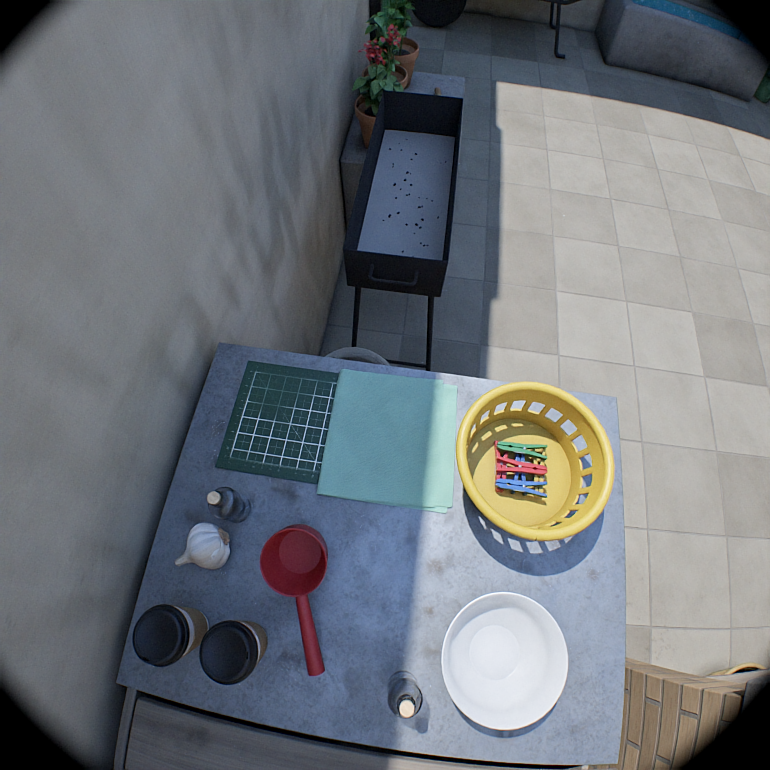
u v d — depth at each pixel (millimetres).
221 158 661
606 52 2484
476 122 2205
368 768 452
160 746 454
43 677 385
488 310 1692
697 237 1877
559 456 623
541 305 1703
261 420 650
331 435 633
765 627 1175
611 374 1572
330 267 1589
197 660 512
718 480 1396
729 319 1683
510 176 2023
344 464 617
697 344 1629
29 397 363
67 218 378
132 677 499
